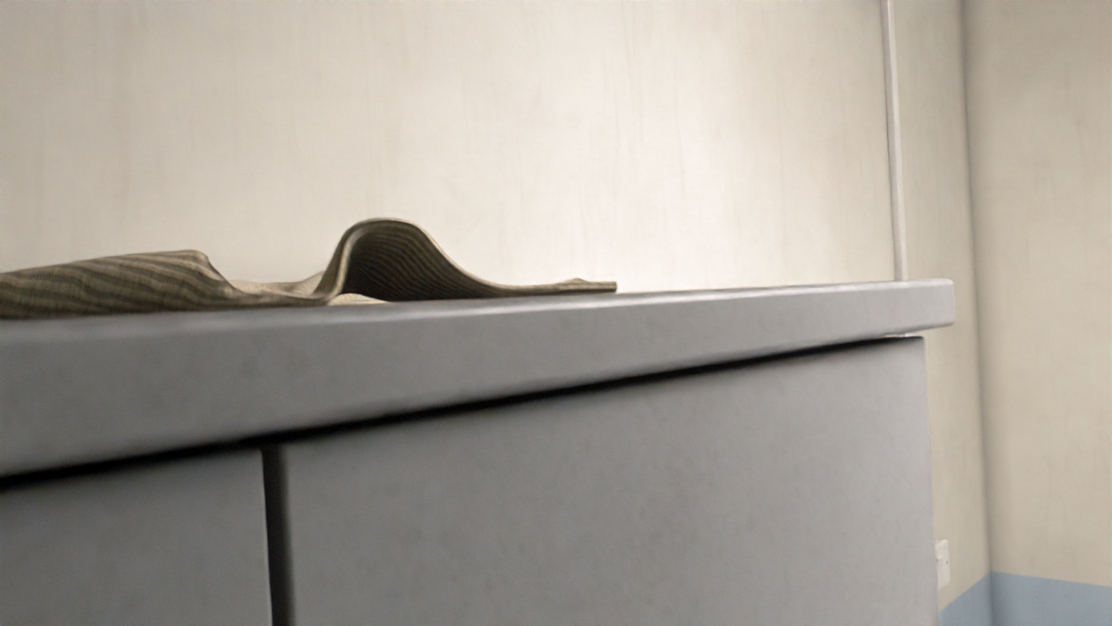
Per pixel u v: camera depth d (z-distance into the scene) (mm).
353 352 200
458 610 236
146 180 608
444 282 308
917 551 461
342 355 198
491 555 246
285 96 688
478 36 838
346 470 213
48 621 165
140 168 606
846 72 1412
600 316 263
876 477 428
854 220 1415
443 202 799
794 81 1286
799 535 371
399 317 210
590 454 277
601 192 961
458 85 817
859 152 1437
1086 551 1718
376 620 217
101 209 586
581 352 256
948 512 1664
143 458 190
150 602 178
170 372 170
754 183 1194
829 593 389
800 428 375
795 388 373
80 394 158
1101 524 1701
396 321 209
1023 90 1754
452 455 237
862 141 1447
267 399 184
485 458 245
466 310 225
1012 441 1790
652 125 1032
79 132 578
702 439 322
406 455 226
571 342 253
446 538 234
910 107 1599
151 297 265
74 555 169
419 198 780
